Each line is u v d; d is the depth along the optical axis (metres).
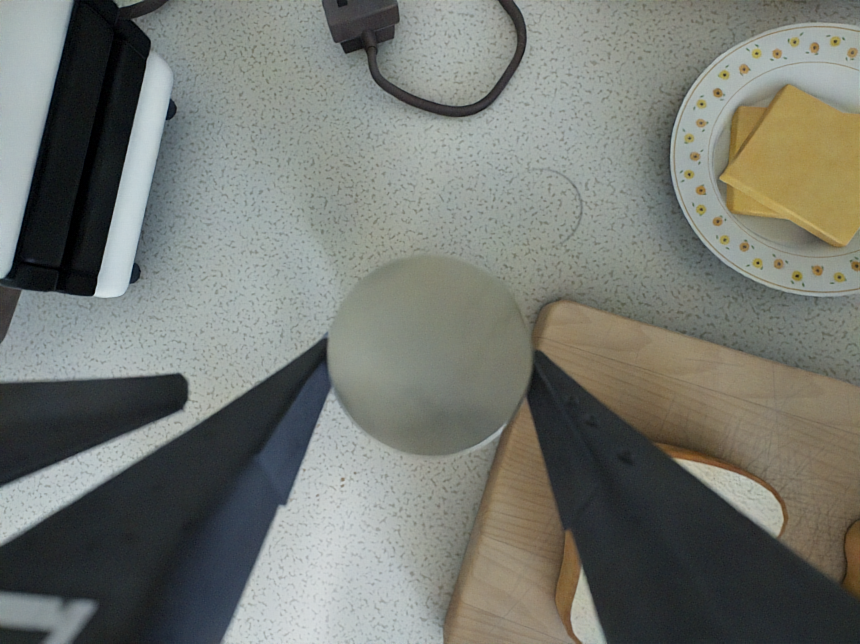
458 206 0.195
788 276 0.165
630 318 0.168
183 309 0.204
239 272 0.203
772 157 0.168
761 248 0.167
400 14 0.204
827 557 0.155
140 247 0.208
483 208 0.194
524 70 0.197
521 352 0.076
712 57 0.190
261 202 0.204
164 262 0.206
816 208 0.166
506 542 0.165
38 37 0.130
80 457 0.203
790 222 0.176
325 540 0.191
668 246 0.186
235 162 0.207
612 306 0.186
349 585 0.188
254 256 0.202
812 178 0.166
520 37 0.192
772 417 0.159
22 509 0.204
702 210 0.169
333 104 0.204
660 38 0.192
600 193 0.190
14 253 0.138
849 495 0.155
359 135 0.202
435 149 0.198
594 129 0.192
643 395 0.164
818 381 0.159
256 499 0.056
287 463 0.066
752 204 0.173
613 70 0.193
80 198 0.159
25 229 0.139
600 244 0.189
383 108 0.202
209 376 0.200
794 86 0.177
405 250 0.196
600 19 0.195
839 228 0.165
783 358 0.179
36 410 0.053
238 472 0.051
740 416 0.160
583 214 0.190
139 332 0.205
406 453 0.077
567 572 0.155
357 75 0.204
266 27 0.210
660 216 0.187
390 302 0.079
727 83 0.172
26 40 0.127
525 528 0.164
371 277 0.079
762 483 0.146
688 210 0.169
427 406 0.077
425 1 0.203
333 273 0.199
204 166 0.208
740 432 0.160
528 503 0.165
